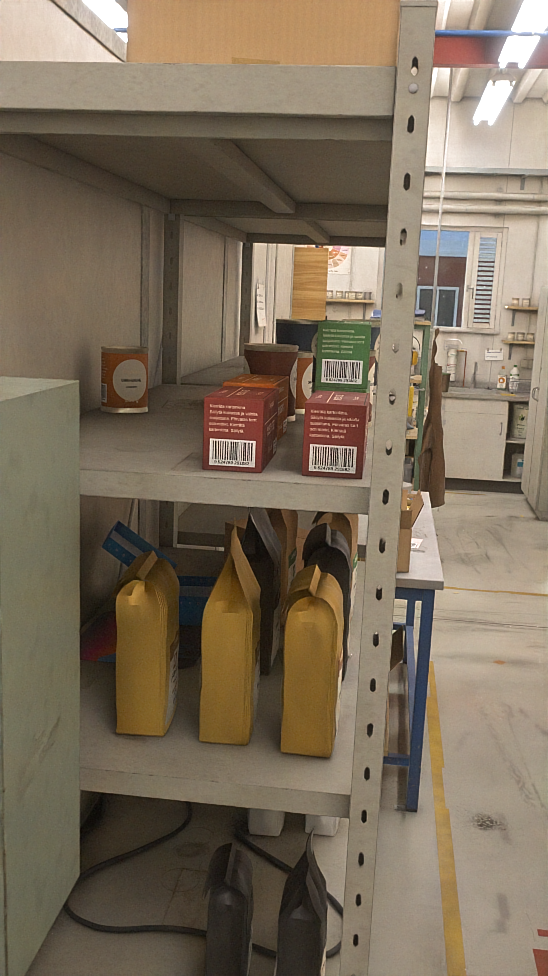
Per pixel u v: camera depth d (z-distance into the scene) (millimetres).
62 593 929
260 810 1573
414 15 848
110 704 1253
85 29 1406
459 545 6897
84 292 1483
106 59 1515
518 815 3289
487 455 8772
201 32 930
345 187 1560
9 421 770
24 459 808
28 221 1241
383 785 3453
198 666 1392
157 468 1033
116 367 1456
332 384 1183
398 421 922
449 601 5600
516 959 2568
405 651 4600
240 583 1112
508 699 4249
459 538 7100
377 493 938
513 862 3012
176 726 1198
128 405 1469
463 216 8963
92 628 1520
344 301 9047
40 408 837
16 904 860
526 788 3475
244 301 2899
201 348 2423
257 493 996
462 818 3255
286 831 1603
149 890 1431
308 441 1017
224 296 2678
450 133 8832
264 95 889
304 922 1165
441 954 2575
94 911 1378
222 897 1192
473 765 3630
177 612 1193
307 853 1204
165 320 1937
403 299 898
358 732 992
